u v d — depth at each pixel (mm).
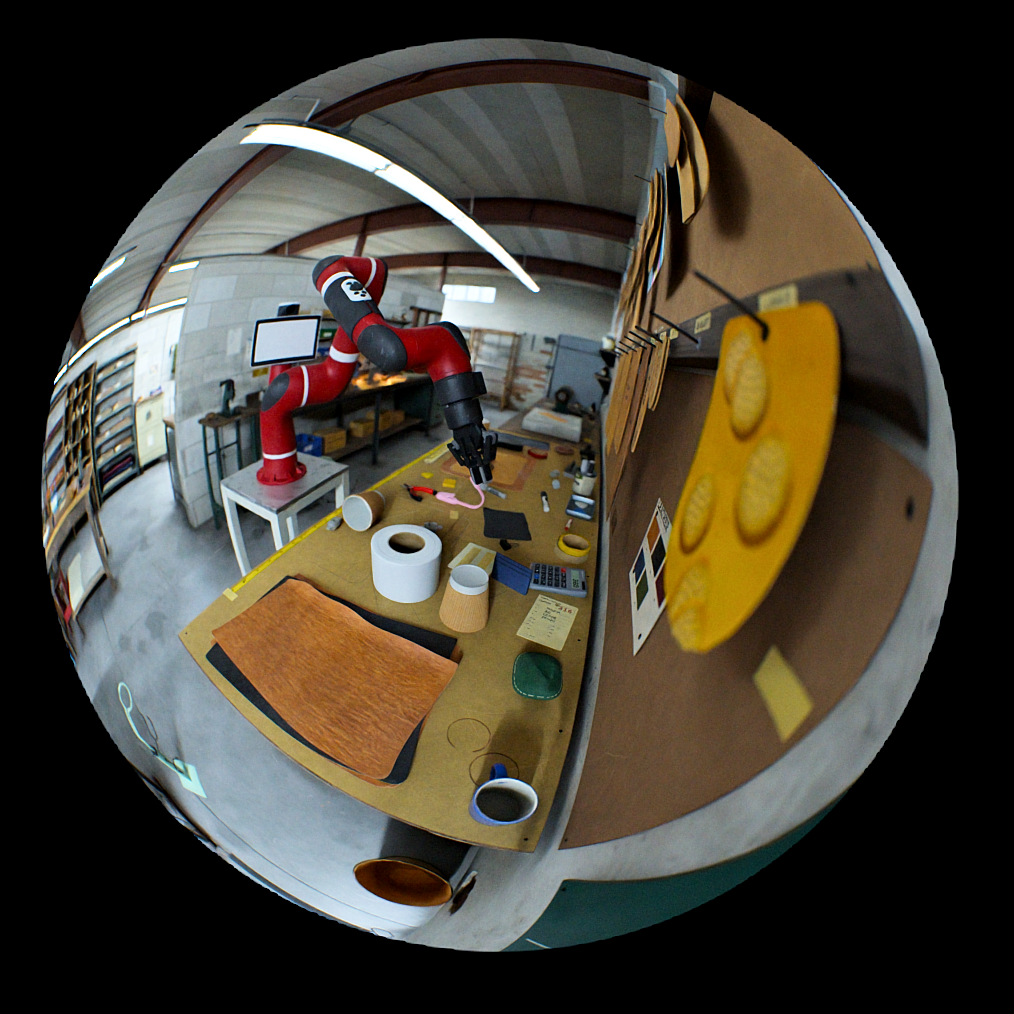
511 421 2351
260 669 406
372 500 895
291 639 500
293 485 970
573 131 760
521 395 7160
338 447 3175
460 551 904
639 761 214
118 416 1403
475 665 576
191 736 454
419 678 513
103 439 1022
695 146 106
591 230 2075
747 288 214
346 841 442
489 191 1977
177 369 1247
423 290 4255
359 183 1552
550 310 6278
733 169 101
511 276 6053
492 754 401
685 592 195
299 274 2057
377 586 698
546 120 674
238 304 1568
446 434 4876
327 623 569
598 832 166
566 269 4198
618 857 100
